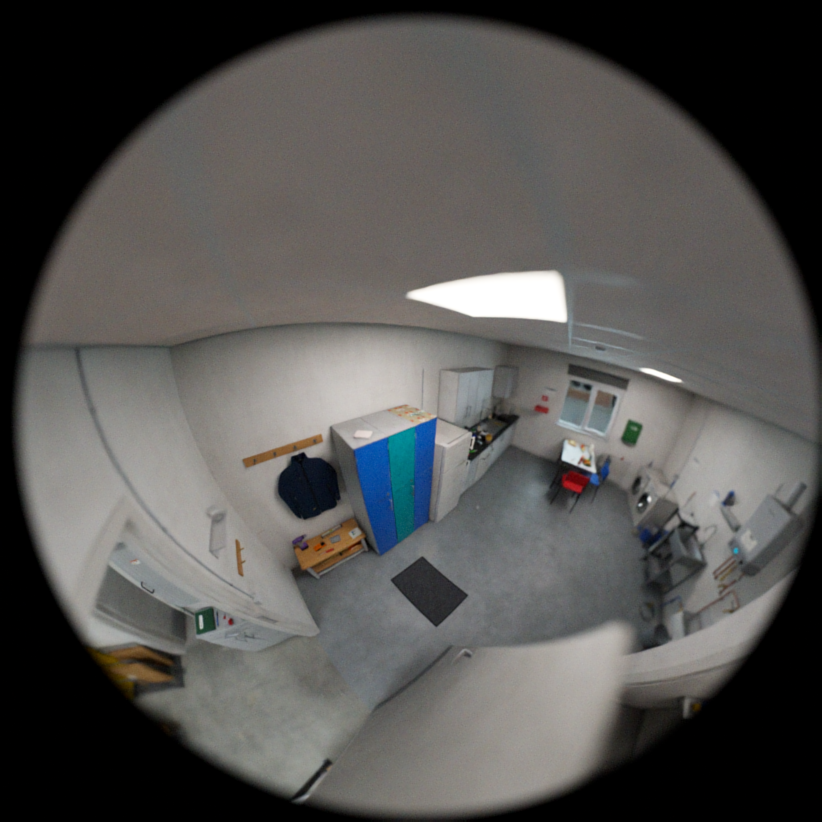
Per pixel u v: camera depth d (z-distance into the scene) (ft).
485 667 0.815
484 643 2.768
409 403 7.147
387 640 2.998
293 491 4.257
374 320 4.365
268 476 3.883
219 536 1.660
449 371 7.492
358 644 2.709
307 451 4.668
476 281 1.429
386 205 0.455
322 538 5.377
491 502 9.255
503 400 14.917
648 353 1.763
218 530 1.753
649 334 1.032
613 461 8.491
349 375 5.005
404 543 6.961
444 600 4.494
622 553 4.076
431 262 1.098
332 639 2.669
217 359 2.319
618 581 2.978
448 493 7.608
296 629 2.095
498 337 7.832
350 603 4.115
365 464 4.283
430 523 8.075
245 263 0.585
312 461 4.559
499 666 0.682
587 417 9.981
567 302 1.334
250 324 2.272
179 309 0.588
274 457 3.643
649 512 4.313
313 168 0.172
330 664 1.806
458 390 7.393
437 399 8.365
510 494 9.720
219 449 2.737
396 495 5.569
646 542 3.571
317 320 3.457
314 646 2.238
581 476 7.045
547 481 10.444
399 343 5.903
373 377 5.622
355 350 4.878
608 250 0.373
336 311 2.803
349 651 2.406
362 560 5.955
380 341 5.364
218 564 1.343
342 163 0.187
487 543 6.825
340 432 4.591
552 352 10.789
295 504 4.396
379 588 4.878
